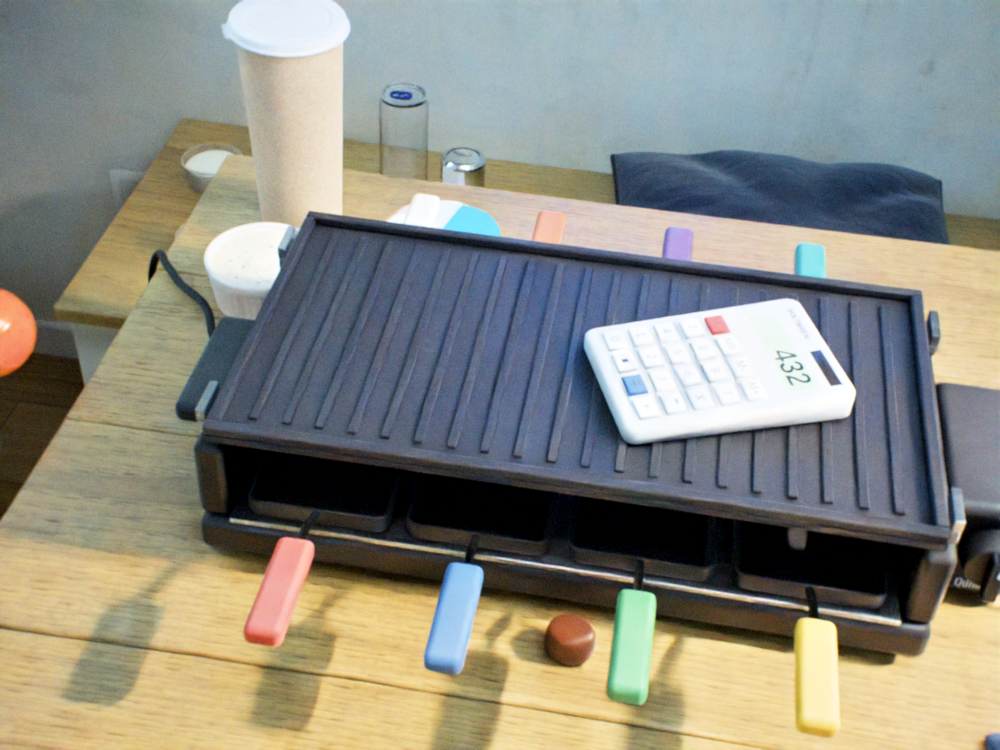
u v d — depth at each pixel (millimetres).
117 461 940
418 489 859
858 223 1528
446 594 771
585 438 817
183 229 1148
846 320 920
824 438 827
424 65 1729
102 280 1558
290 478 876
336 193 1123
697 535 856
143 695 799
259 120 1061
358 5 1691
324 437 800
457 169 1574
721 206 1529
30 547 879
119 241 1616
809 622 770
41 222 1994
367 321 895
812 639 761
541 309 913
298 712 794
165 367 1016
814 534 862
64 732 779
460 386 850
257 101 1049
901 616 825
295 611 849
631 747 787
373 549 848
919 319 913
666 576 831
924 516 786
